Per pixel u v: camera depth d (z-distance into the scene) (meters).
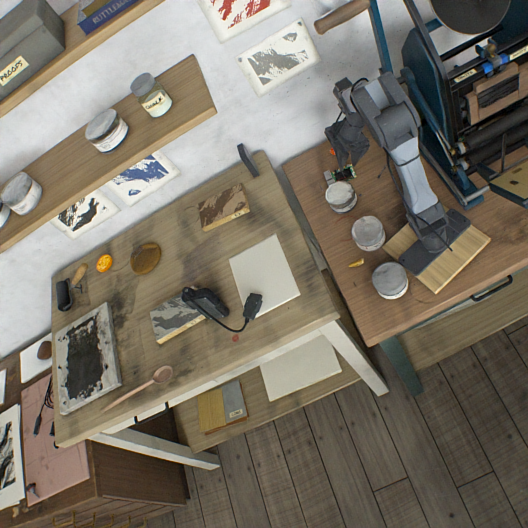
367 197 1.322
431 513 1.490
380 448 1.677
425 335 1.617
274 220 1.293
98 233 1.549
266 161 1.423
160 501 1.656
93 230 1.533
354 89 0.977
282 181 1.614
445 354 1.554
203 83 1.072
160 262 1.403
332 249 1.287
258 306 1.159
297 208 1.740
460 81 0.952
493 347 1.677
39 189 1.138
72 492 1.411
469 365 1.685
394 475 1.607
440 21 0.890
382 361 1.840
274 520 1.700
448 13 0.884
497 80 0.976
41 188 1.150
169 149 1.381
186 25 1.112
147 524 1.900
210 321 1.216
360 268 1.221
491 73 0.956
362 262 1.214
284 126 1.438
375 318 1.135
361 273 1.212
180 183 1.492
